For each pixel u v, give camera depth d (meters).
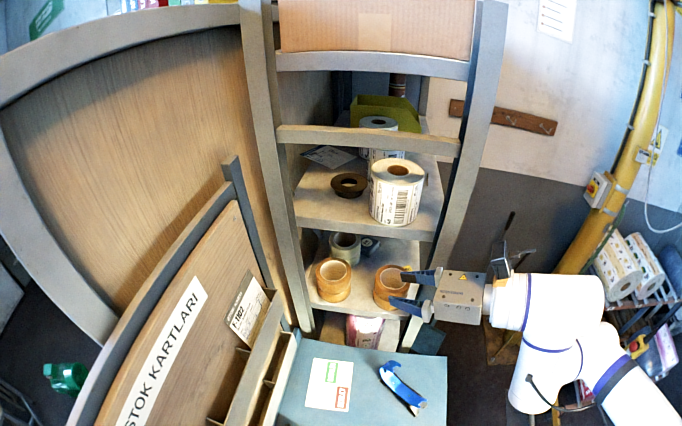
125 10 0.752
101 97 0.186
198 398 0.293
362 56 0.365
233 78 0.427
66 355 1.357
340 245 0.971
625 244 1.039
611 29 0.624
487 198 1.412
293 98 0.732
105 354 0.169
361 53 0.363
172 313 0.257
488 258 1.694
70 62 0.122
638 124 0.590
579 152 1.086
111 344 0.179
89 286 0.177
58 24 0.949
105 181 0.214
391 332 1.227
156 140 0.283
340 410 0.645
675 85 0.557
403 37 0.339
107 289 0.221
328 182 0.701
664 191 0.966
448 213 0.467
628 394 0.186
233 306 0.397
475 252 1.682
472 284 0.424
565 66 0.854
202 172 0.393
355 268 0.926
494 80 0.309
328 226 0.599
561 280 0.325
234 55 0.412
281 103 0.657
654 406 0.125
